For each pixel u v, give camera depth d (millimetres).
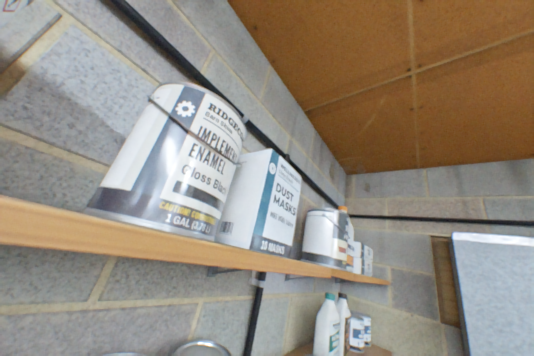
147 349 334
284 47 640
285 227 377
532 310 611
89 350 277
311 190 907
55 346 252
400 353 870
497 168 930
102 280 297
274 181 354
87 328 277
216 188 249
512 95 630
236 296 504
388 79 669
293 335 696
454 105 707
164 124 226
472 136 824
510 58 538
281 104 748
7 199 83
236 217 330
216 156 249
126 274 319
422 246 978
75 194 278
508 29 484
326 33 576
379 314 970
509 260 680
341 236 627
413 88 679
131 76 345
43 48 266
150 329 340
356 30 553
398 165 1145
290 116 797
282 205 372
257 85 636
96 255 291
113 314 301
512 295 646
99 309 291
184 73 429
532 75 565
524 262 659
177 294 382
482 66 571
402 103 745
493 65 562
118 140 323
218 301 458
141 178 200
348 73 678
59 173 267
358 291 1065
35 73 256
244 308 518
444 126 806
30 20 255
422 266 946
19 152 241
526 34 485
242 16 580
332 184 1154
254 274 559
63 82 276
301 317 749
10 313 229
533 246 661
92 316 282
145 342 332
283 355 632
